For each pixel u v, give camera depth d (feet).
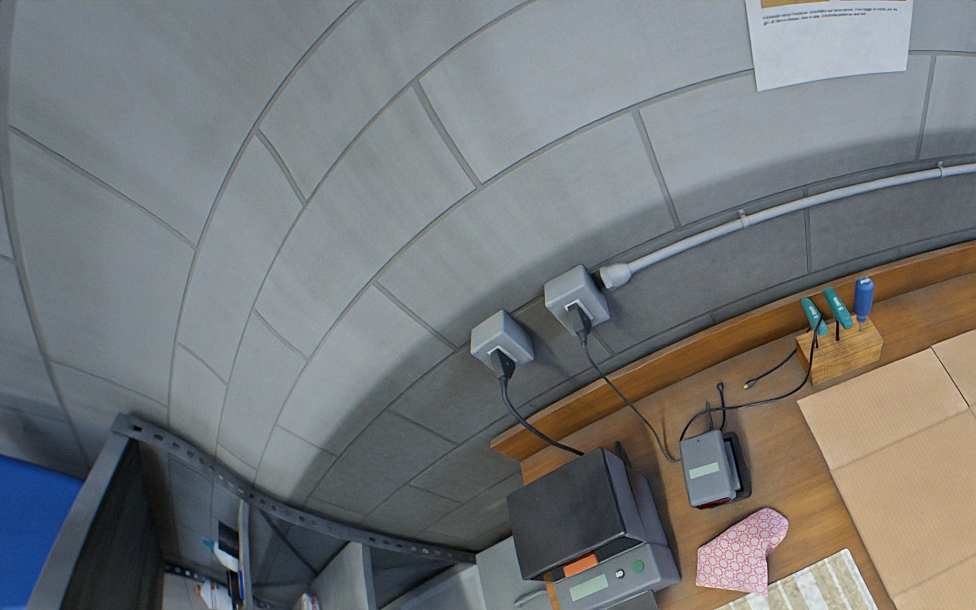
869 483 2.330
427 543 2.841
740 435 2.470
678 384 2.588
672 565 2.175
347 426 1.329
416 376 1.472
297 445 1.048
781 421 2.486
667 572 2.048
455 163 0.795
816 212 1.882
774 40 0.942
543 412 2.213
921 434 2.395
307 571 1.777
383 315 1.072
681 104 1.083
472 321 1.452
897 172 1.788
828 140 1.482
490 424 2.124
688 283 1.985
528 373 1.959
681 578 2.239
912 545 2.224
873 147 1.591
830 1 0.815
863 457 2.375
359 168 0.444
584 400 2.281
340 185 0.410
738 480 2.308
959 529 2.231
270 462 0.853
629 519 1.849
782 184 1.637
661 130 1.153
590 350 2.072
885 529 2.255
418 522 2.498
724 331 2.337
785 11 0.827
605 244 1.521
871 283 1.930
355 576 1.868
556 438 2.468
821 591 2.187
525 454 2.433
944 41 1.065
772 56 1.009
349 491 1.676
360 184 0.511
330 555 1.942
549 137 0.950
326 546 1.827
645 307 1.996
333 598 1.806
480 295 1.366
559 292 1.493
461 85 0.526
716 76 1.024
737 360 2.621
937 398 2.455
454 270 1.176
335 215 0.497
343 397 1.183
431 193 0.823
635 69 0.869
